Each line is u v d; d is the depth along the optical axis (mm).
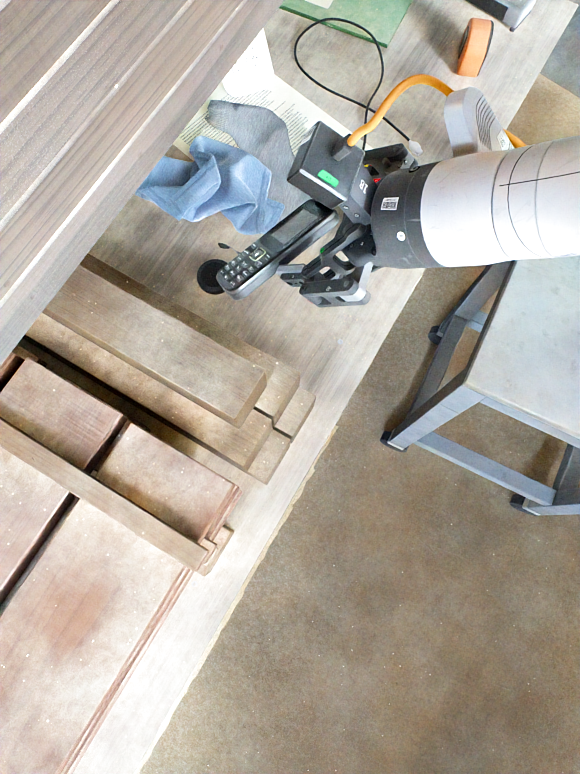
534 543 1252
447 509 1272
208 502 515
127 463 525
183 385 525
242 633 1195
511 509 1273
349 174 368
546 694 1166
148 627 500
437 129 826
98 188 254
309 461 684
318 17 876
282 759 1129
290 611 1208
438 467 1299
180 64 261
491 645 1192
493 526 1262
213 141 804
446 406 827
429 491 1284
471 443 1316
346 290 402
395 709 1156
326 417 700
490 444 1316
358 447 1312
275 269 479
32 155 208
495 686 1169
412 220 357
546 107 1594
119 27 214
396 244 376
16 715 464
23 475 521
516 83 851
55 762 455
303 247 480
